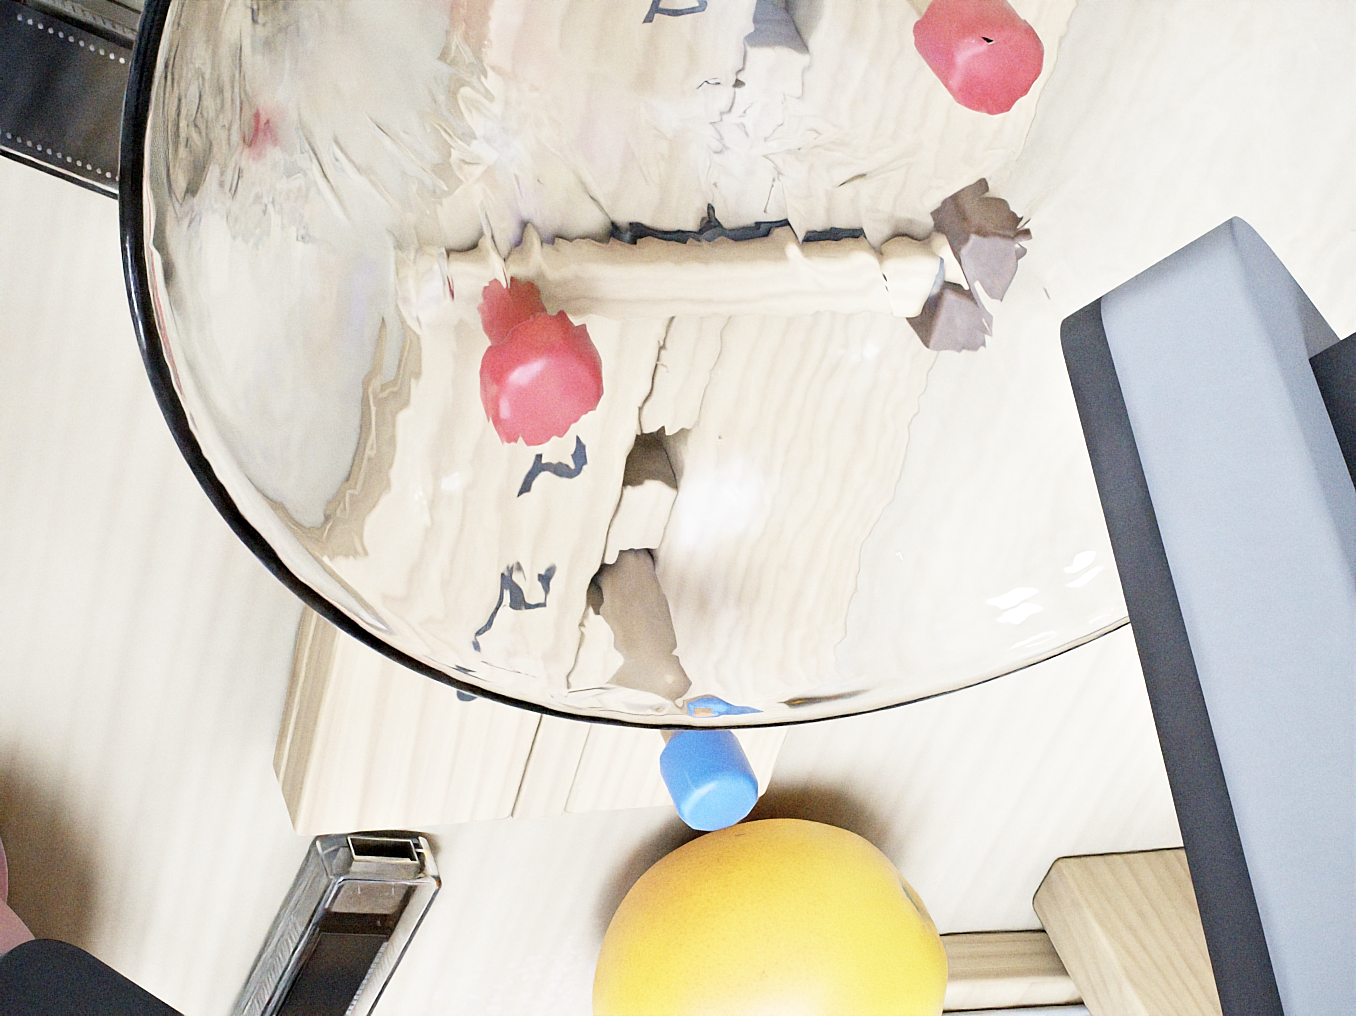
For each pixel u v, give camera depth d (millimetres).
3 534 404
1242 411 76
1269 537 72
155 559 418
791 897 478
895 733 515
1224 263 80
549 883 511
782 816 521
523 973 529
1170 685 71
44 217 366
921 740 519
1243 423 76
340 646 416
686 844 502
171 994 497
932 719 516
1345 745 66
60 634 423
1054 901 564
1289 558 71
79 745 442
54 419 392
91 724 439
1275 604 71
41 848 456
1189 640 72
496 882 505
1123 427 79
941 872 554
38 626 420
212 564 423
